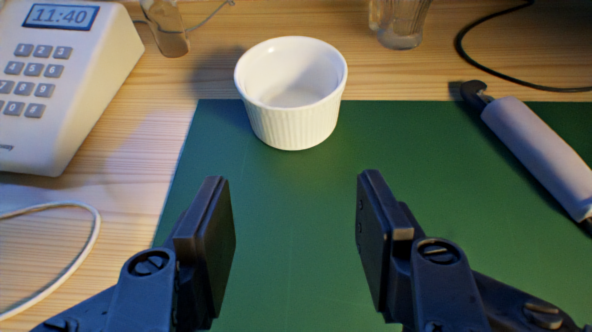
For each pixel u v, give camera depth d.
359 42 0.425
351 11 0.467
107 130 0.357
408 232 0.084
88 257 0.275
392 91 0.371
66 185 0.318
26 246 0.284
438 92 0.367
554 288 0.242
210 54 0.426
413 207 0.285
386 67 0.395
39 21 0.367
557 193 0.276
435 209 0.283
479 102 0.340
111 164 0.330
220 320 0.240
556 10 0.445
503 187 0.292
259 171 0.314
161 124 0.359
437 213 0.281
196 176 0.314
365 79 0.385
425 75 0.384
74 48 0.350
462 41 0.417
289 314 0.240
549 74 0.375
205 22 0.466
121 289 0.071
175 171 0.322
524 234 0.267
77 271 0.269
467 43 0.414
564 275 0.247
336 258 0.263
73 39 0.355
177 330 0.083
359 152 0.321
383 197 0.098
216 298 0.097
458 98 0.360
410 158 0.315
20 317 0.250
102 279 0.264
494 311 0.069
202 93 0.384
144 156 0.334
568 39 0.409
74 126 0.327
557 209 0.278
